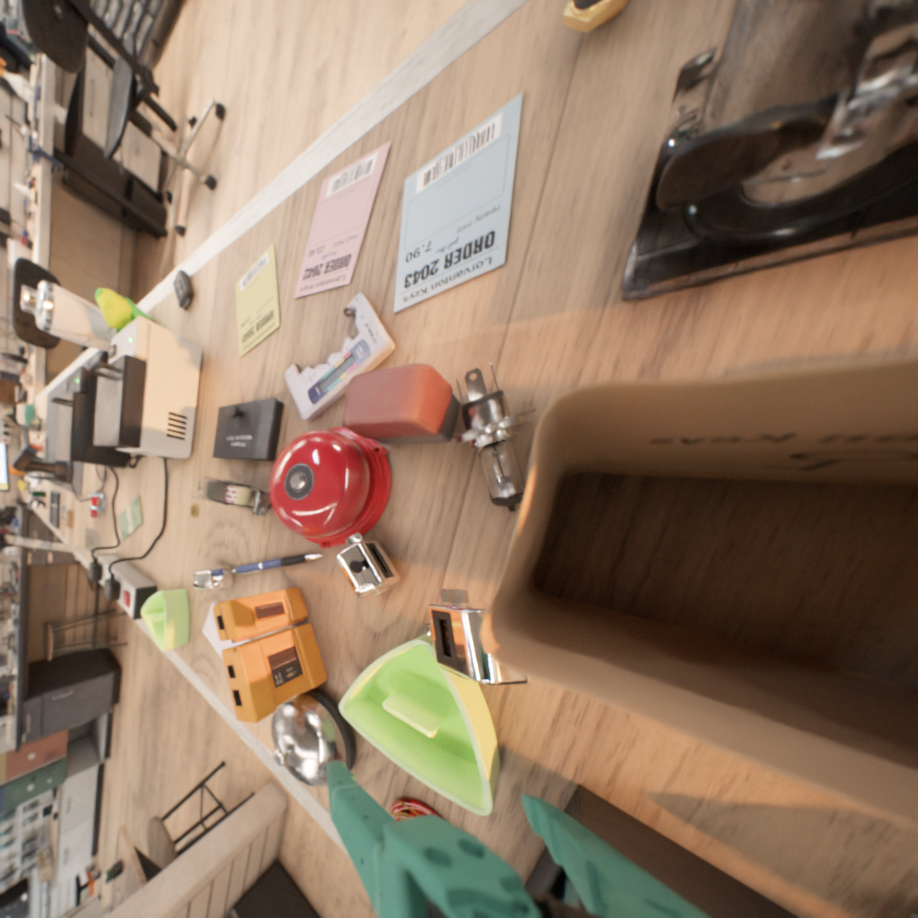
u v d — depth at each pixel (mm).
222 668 427
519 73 194
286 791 1375
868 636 117
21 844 3188
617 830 150
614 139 165
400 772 247
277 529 350
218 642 419
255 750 376
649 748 155
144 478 631
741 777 137
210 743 1826
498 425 173
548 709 183
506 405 178
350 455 237
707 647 126
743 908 126
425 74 235
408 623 243
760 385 62
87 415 623
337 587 291
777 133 87
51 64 1674
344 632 285
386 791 255
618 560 163
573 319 176
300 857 1314
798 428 80
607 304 166
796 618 128
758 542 134
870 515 117
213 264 447
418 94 239
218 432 407
